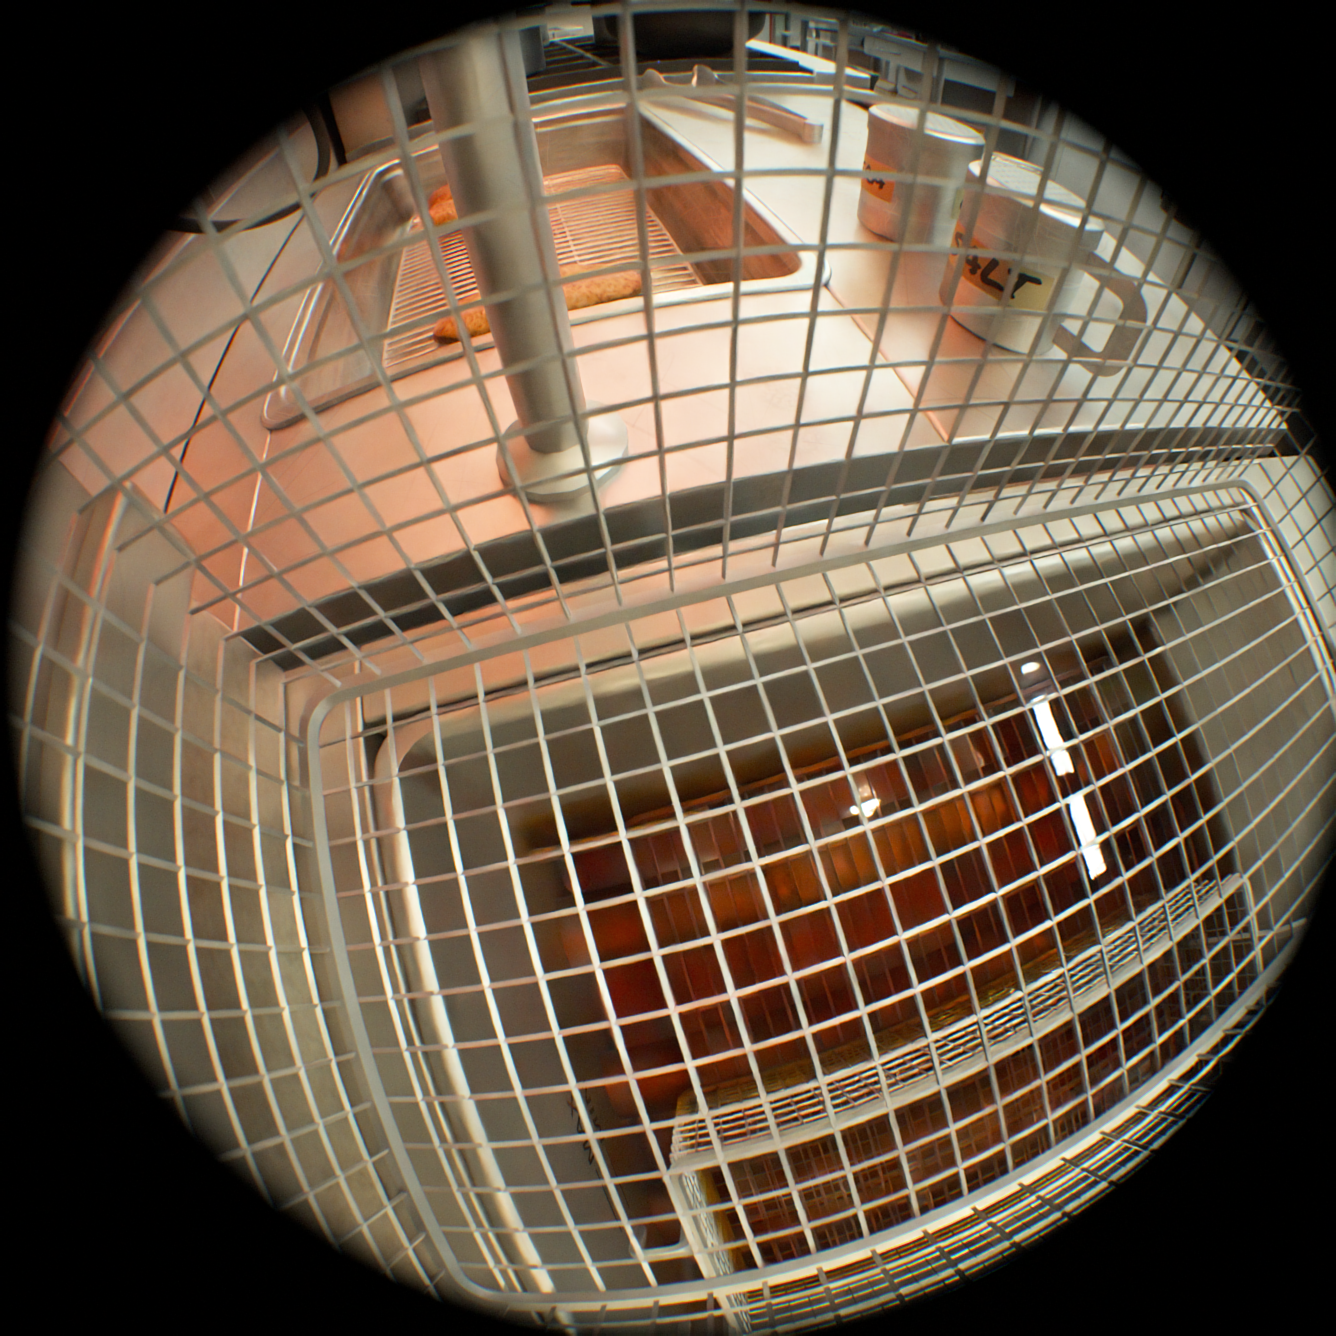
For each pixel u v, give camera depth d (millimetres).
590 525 218
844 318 259
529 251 133
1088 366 232
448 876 108
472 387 245
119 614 64
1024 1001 94
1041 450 240
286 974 134
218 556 217
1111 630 317
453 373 251
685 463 220
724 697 217
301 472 232
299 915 93
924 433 226
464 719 184
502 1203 121
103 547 61
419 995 99
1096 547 204
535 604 117
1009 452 237
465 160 101
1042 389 241
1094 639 322
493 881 240
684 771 300
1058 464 117
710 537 246
